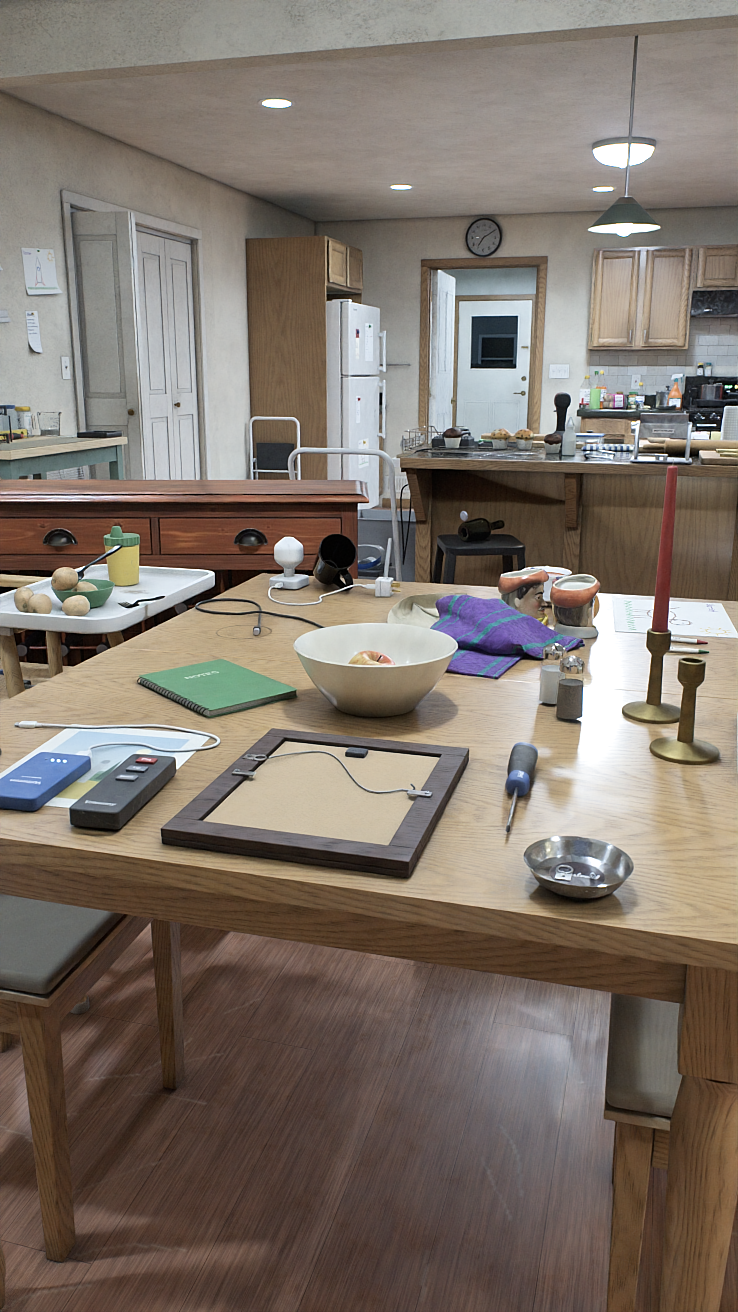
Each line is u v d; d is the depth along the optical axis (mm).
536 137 5549
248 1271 1423
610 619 1938
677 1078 1122
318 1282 1406
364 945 1028
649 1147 1119
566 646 1718
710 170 6460
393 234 8606
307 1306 1370
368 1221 1507
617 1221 1154
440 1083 1798
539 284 8376
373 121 5197
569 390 8536
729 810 1100
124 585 2160
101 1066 1840
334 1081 1802
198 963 2159
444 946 1003
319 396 7535
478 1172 1599
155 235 6242
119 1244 1466
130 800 1068
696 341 8167
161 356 6385
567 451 3713
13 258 4832
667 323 7902
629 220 3518
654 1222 1506
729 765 1225
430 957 1010
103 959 1482
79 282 5348
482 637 1672
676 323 7885
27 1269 1425
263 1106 1741
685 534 3687
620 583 3796
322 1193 1558
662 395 8121
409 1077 1813
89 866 1011
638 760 1240
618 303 7962
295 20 3240
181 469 6775
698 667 1221
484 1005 2019
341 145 5759
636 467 3416
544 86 4546
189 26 3335
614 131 5404
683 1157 987
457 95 4699
